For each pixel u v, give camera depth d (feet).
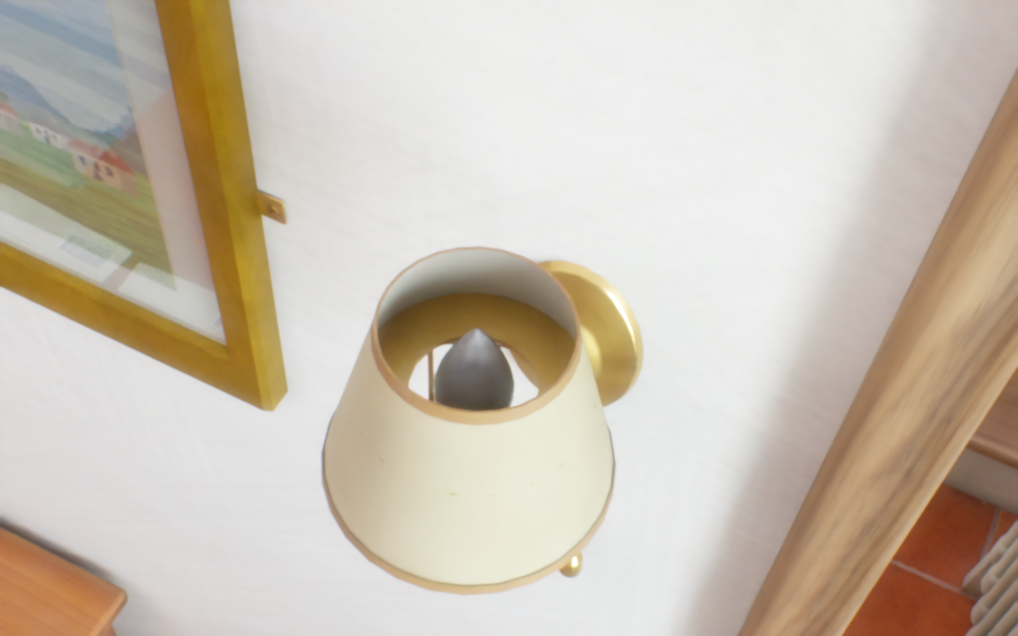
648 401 2.440
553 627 3.386
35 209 2.897
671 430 2.477
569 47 1.872
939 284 1.759
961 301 1.773
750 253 2.022
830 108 1.746
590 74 1.892
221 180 2.373
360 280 2.568
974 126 1.666
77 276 3.049
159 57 2.282
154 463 3.767
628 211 2.074
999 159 1.566
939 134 1.700
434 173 2.219
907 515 2.247
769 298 2.080
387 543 1.879
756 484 2.486
